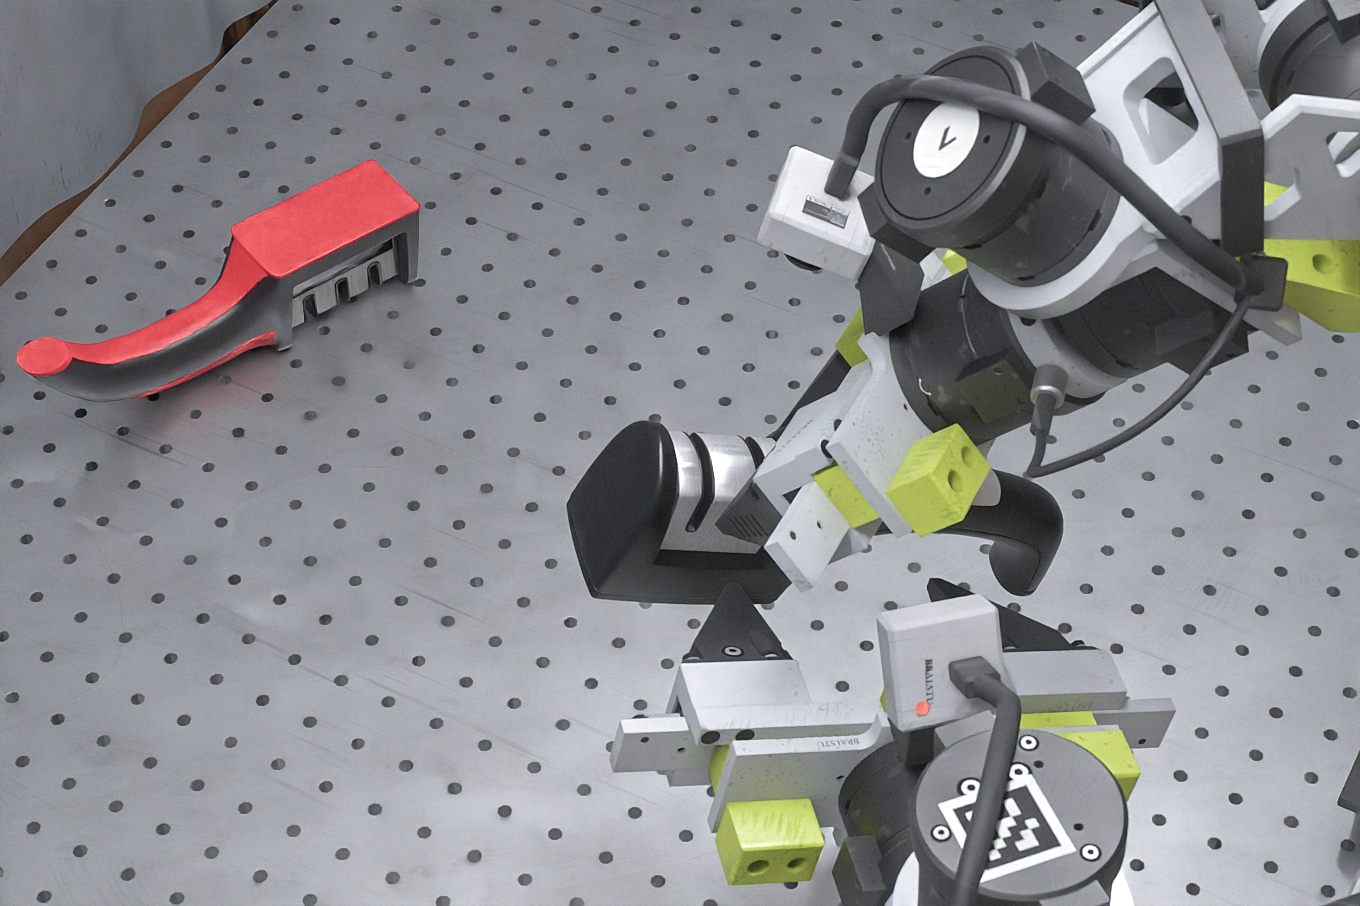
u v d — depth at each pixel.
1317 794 1.142
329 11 1.491
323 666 1.194
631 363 1.313
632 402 1.296
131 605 1.218
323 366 1.314
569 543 1.238
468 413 1.292
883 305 0.887
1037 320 0.859
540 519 1.248
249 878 1.123
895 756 0.876
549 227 1.376
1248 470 1.262
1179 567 1.224
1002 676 0.835
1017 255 0.802
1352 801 1.097
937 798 0.766
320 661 1.196
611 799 1.146
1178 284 0.824
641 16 1.484
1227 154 0.767
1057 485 1.257
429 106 1.438
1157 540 1.235
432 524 1.247
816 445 0.873
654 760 0.891
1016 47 1.462
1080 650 0.937
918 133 0.808
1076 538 1.236
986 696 0.800
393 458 1.274
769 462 0.895
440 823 1.139
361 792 1.150
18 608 1.218
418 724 1.173
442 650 1.199
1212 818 1.135
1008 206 0.781
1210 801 1.141
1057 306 0.813
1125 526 1.240
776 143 1.415
